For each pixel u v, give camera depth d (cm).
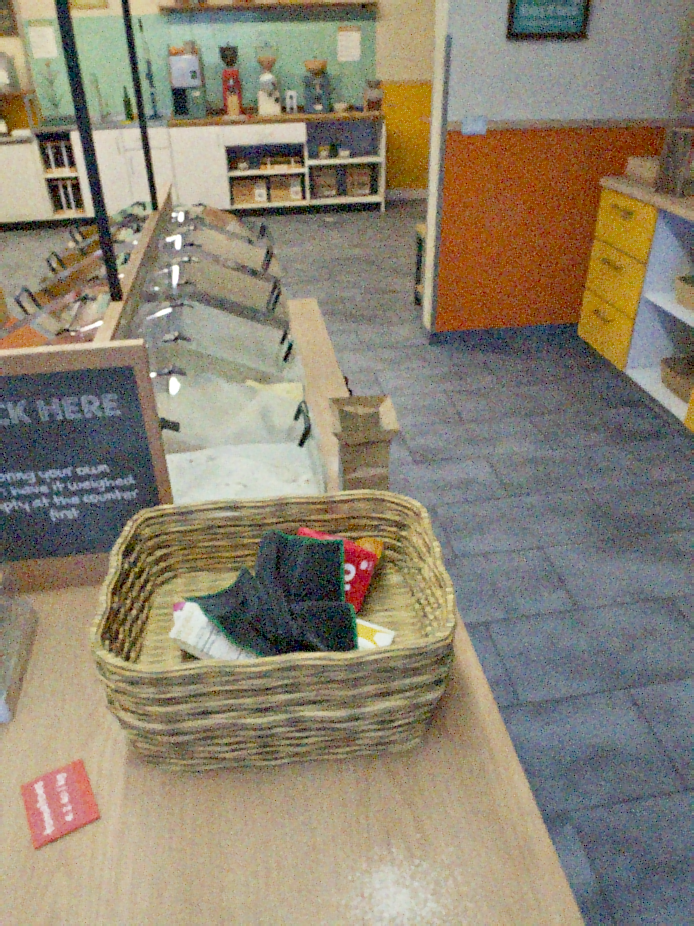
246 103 647.2
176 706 59.3
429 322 374.3
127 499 84.2
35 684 76.8
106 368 74.7
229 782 66.3
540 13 296.1
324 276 488.3
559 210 347.2
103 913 56.0
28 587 89.4
